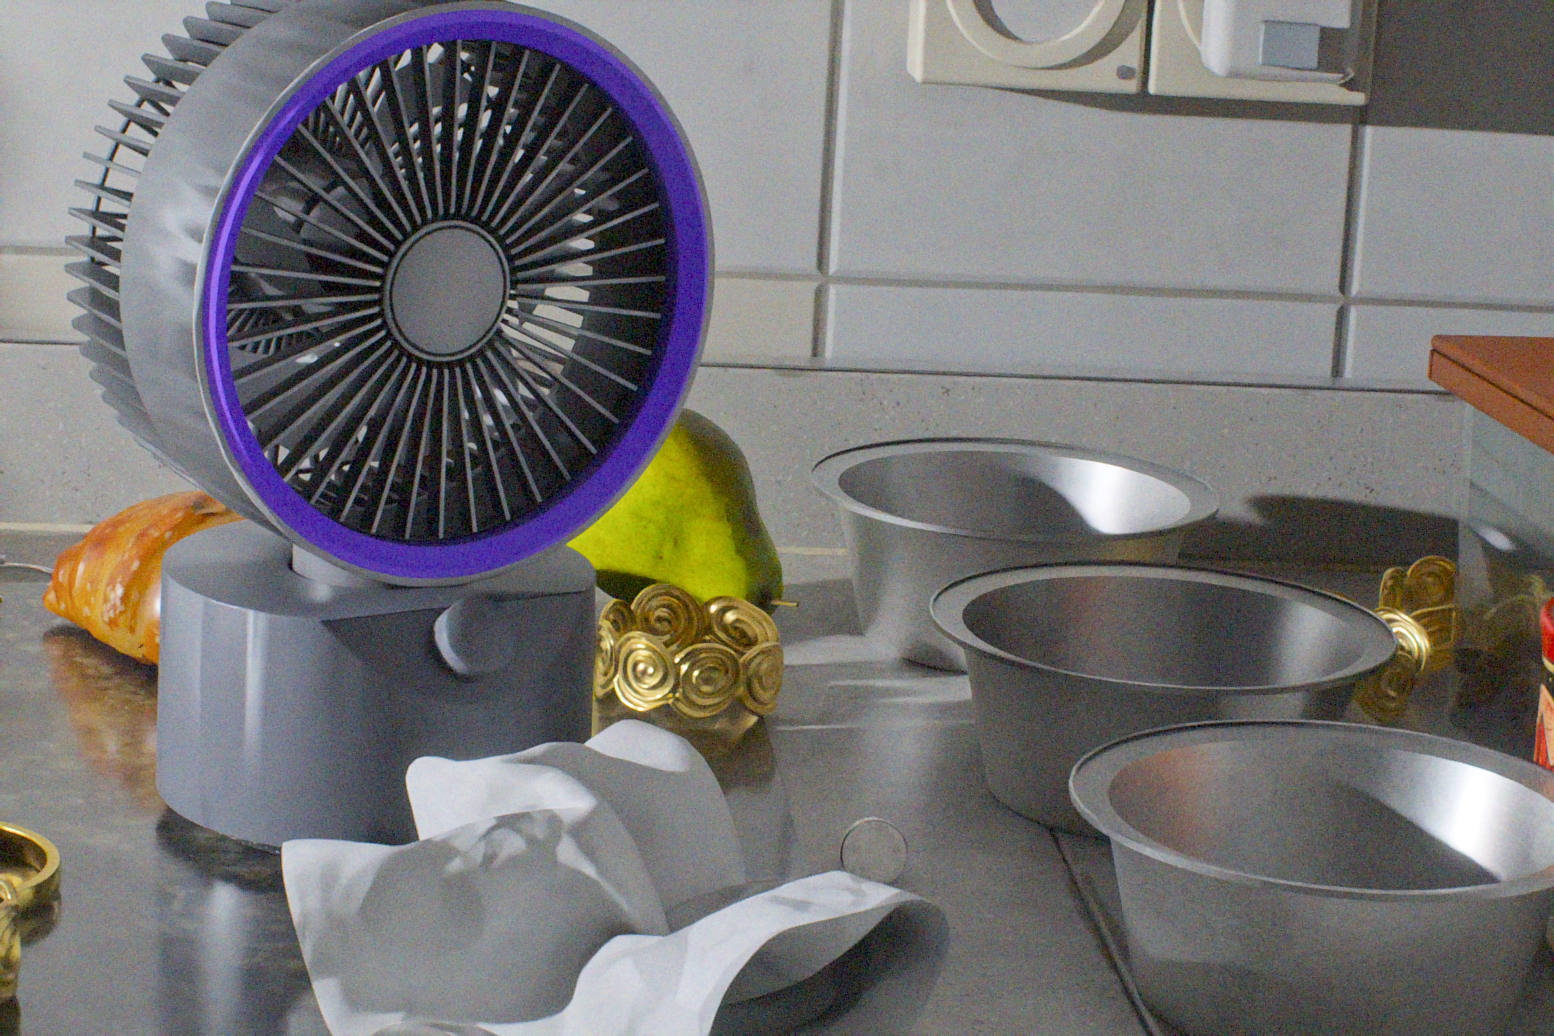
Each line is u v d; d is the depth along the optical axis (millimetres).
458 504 1038
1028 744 1094
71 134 1355
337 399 1008
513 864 908
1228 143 1396
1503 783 996
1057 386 1392
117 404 1045
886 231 1392
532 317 1029
